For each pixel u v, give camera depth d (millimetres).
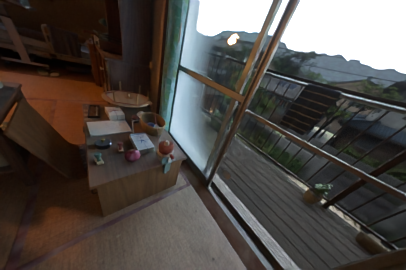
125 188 709
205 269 681
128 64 1254
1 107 623
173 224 805
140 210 817
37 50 2020
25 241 602
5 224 631
